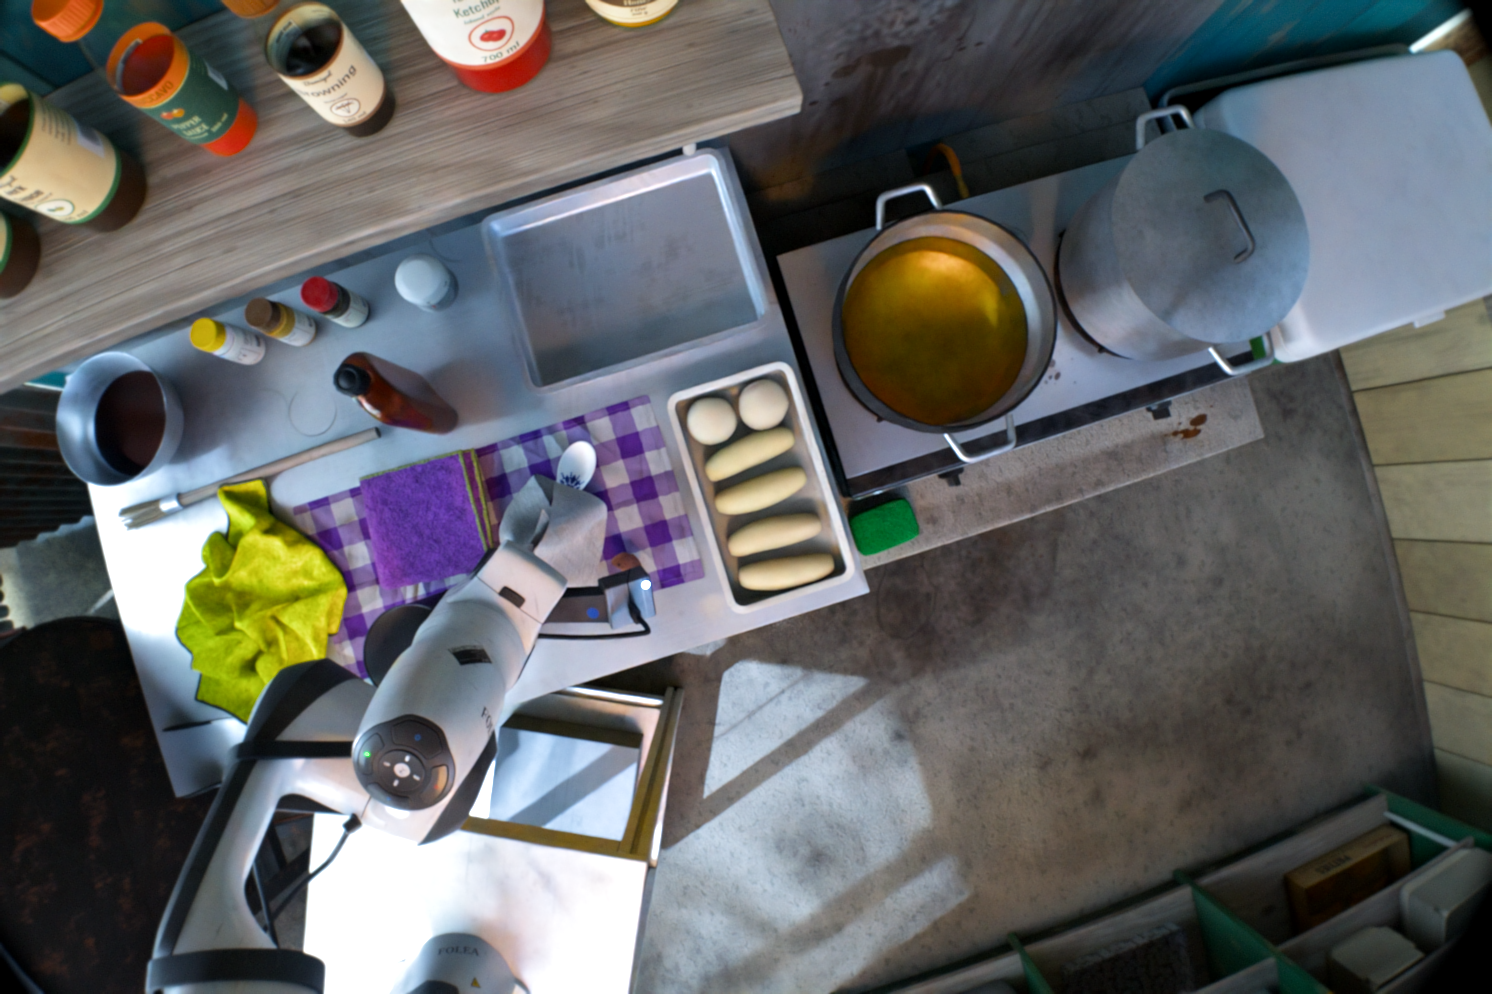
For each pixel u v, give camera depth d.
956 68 0.923
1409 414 1.648
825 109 0.937
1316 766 1.802
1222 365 0.858
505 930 0.921
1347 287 1.055
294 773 0.521
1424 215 1.060
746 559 0.937
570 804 1.547
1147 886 1.791
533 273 0.949
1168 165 0.844
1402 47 1.194
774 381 0.945
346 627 0.935
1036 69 0.987
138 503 0.920
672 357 0.949
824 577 0.933
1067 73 1.026
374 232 0.471
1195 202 0.835
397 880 0.922
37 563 1.811
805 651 1.810
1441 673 1.716
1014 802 1.798
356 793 0.530
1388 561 1.819
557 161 0.470
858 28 0.770
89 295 0.467
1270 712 1.807
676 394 0.917
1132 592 1.817
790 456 0.942
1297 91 1.066
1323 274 1.056
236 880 0.439
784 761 1.801
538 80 0.472
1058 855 1.794
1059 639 1.813
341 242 0.469
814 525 0.915
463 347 0.949
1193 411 1.130
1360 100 1.066
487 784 1.648
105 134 0.471
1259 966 1.376
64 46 0.440
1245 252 0.809
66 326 0.466
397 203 0.469
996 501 1.124
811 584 0.914
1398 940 1.292
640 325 0.947
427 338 0.949
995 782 1.800
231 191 0.469
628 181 0.919
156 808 1.025
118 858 0.922
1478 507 1.504
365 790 0.485
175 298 0.467
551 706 1.654
